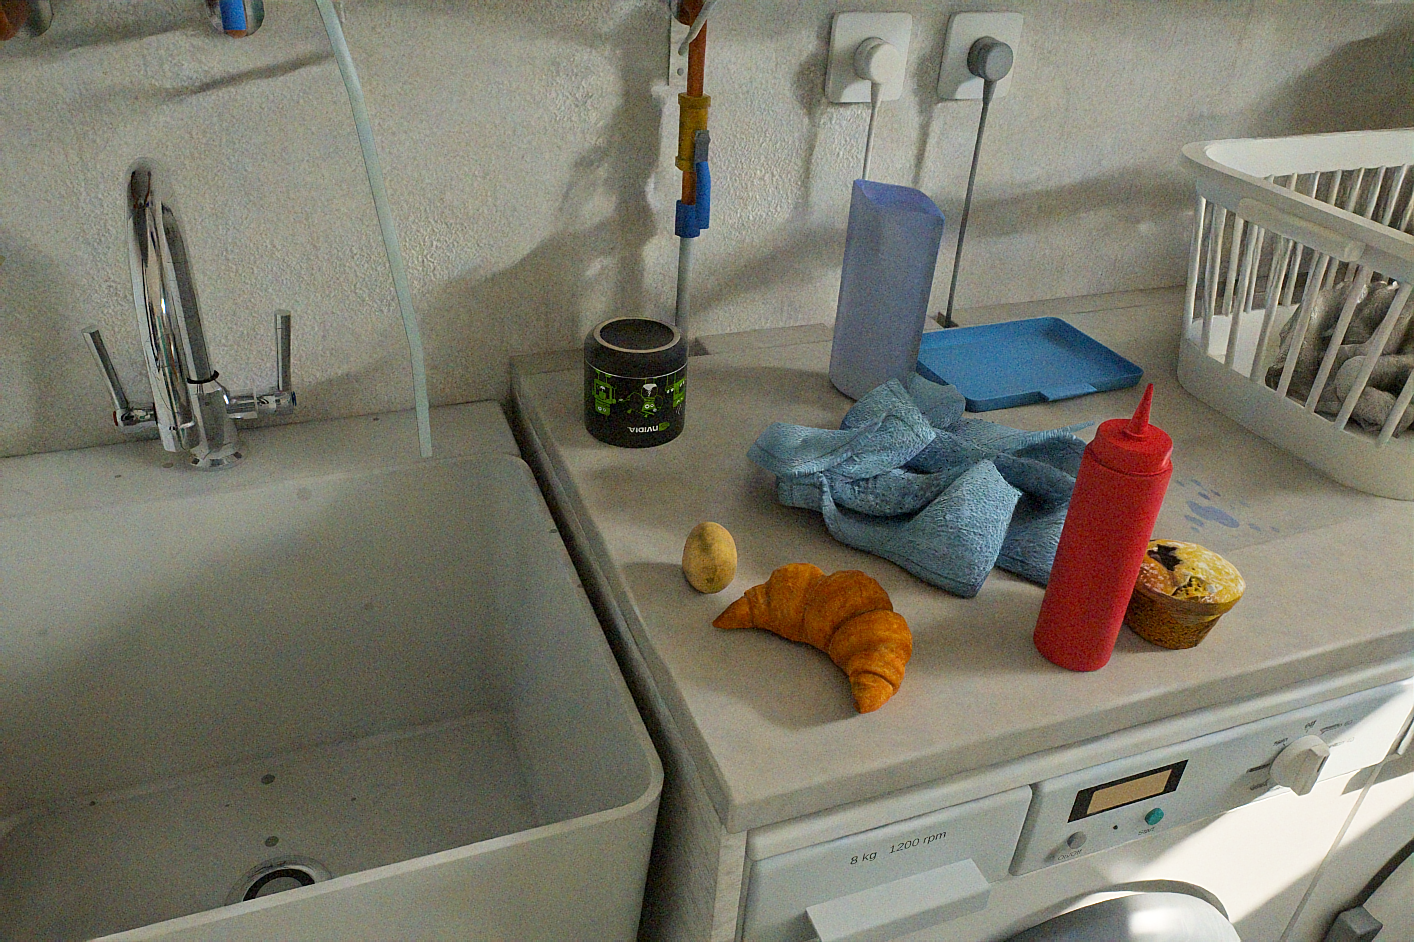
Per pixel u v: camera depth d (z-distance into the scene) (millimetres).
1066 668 734
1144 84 1202
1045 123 1183
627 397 924
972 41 1088
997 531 785
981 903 746
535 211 1030
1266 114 1286
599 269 1085
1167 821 836
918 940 802
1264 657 757
